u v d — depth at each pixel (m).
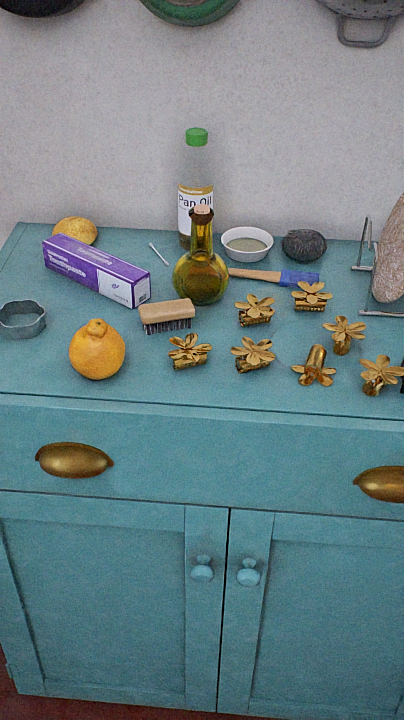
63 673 1.289
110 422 0.828
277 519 0.922
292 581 1.027
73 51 0.982
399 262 0.935
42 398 0.831
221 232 1.151
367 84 0.977
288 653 1.168
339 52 0.953
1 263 1.065
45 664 1.271
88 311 0.969
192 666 1.210
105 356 0.819
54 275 1.040
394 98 0.987
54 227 1.108
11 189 1.132
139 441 0.845
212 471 0.869
